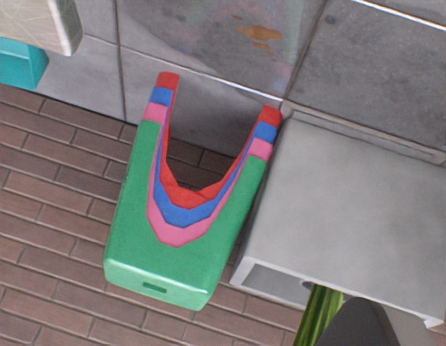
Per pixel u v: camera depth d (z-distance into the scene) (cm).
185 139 180.3
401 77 123.4
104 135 180.0
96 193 173.4
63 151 176.7
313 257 138.1
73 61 158.0
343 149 148.3
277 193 142.5
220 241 137.9
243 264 143.5
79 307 162.1
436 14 104.8
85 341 159.3
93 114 181.7
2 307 160.0
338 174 145.9
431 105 128.8
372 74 125.4
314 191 143.7
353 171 146.5
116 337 160.5
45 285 163.1
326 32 117.9
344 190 144.6
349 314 6.9
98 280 165.1
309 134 148.7
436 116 131.9
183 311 164.6
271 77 137.2
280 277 164.5
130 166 140.8
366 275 138.0
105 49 147.8
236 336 164.1
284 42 124.4
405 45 114.4
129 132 181.0
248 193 141.9
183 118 168.4
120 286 165.1
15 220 168.3
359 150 148.7
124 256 134.7
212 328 164.2
